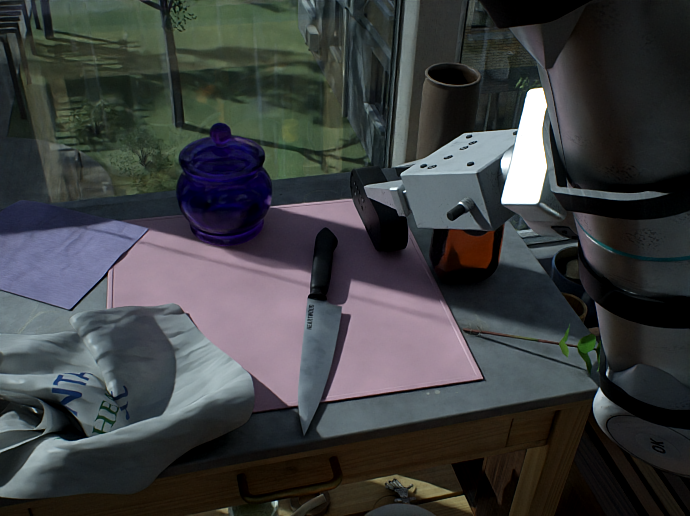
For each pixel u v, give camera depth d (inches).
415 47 55.51
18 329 34.45
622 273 16.01
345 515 51.78
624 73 11.88
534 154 22.11
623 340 18.21
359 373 32.88
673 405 18.50
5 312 35.31
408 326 35.34
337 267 38.63
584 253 17.28
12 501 27.84
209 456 29.30
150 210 42.24
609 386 19.67
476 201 24.83
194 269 38.11
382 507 49.54
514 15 10.45
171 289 36.84
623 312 16.68
